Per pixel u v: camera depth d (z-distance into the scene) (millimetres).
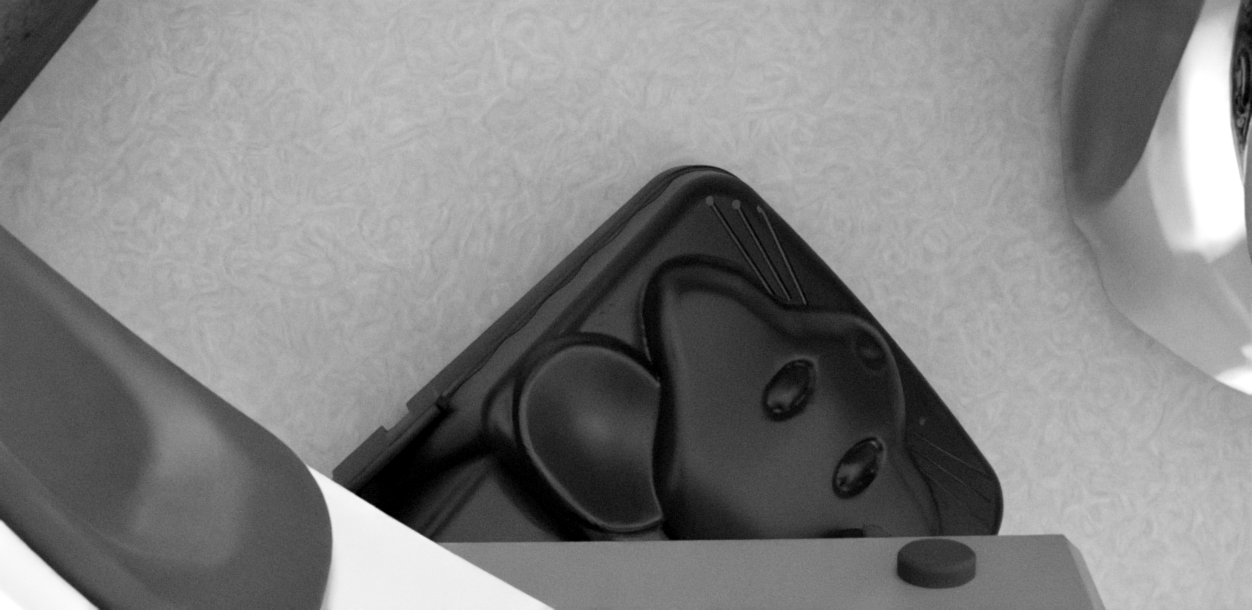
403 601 112
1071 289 284
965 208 281
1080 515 286
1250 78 246
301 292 268
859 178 278
